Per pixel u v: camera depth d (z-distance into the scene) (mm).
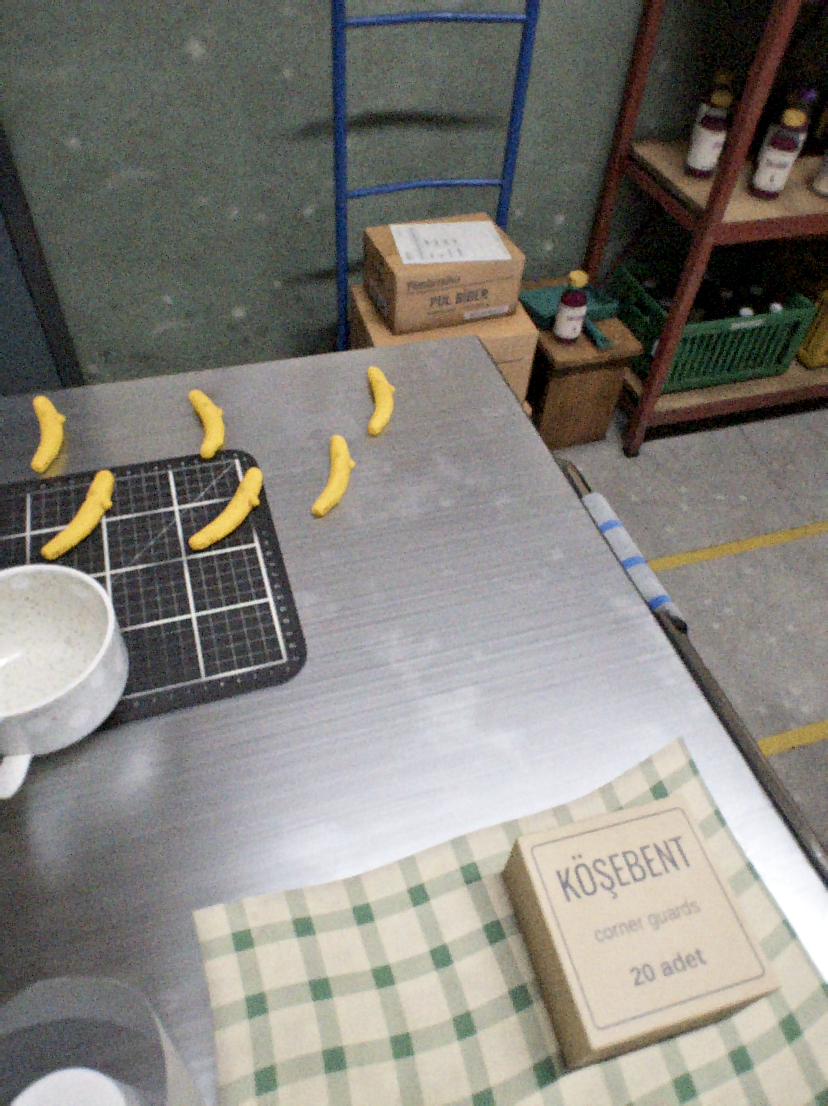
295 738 451
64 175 1503
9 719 377
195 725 453
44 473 582
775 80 1819
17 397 638
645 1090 347
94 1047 346
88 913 382
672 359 1871
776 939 392
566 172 1826
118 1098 285
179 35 1394
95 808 417
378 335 1515
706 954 339
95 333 1758
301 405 653
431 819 424
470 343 729
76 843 404
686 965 335
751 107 1382
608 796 437
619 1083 348
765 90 1366
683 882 359
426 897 395
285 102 1529
